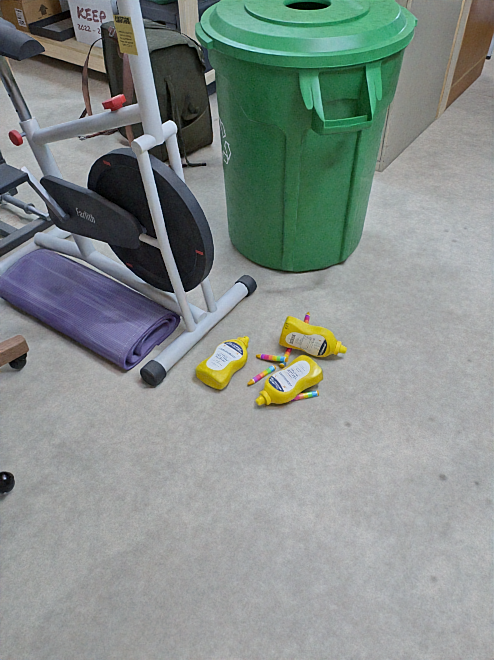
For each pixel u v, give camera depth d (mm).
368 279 1855
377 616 1117
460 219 2095
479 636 1091
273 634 1096
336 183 1642
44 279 1730
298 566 1187
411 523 1252
